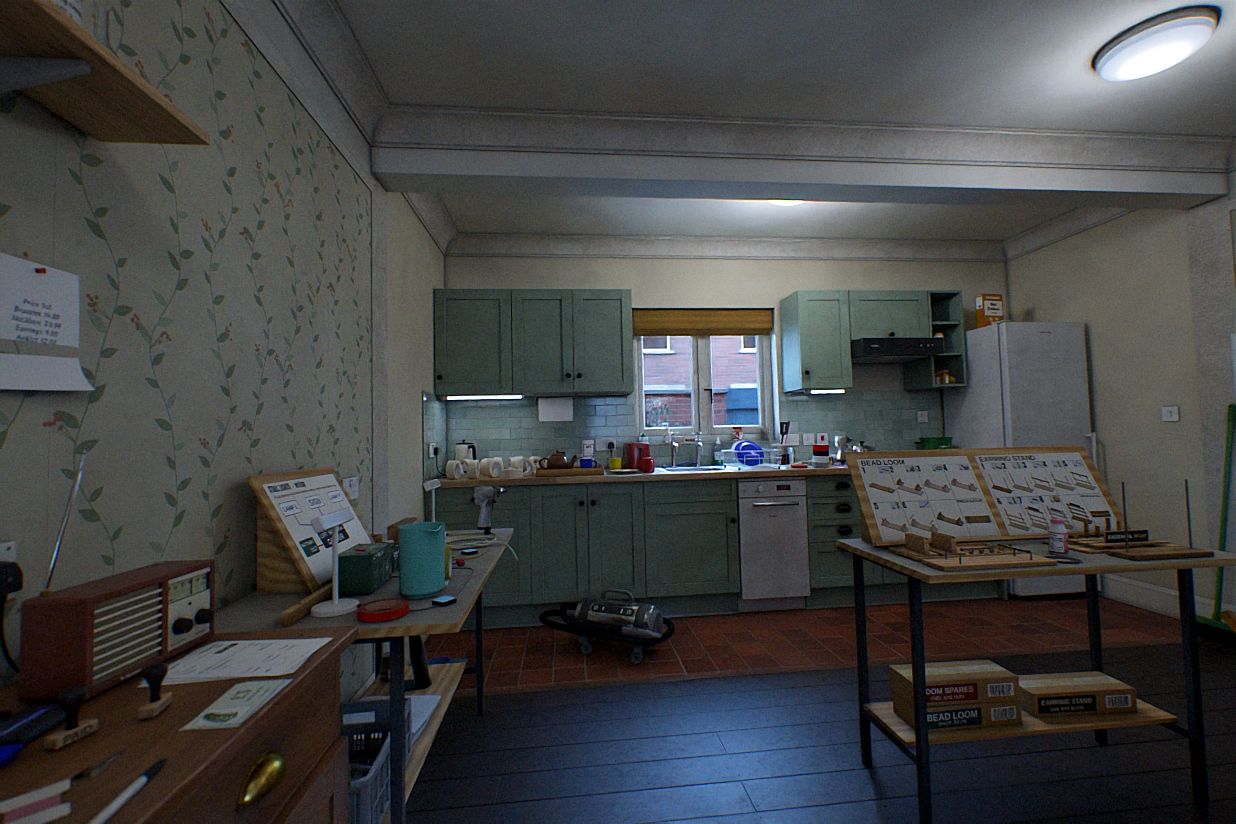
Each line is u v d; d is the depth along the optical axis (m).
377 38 1.921
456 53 2.006
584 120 2.416
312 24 1.779
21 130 0.846
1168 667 2.510
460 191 2.604
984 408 3.746
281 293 1.616
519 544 3.231
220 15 1.351
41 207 0.876
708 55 2.050
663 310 4.029
